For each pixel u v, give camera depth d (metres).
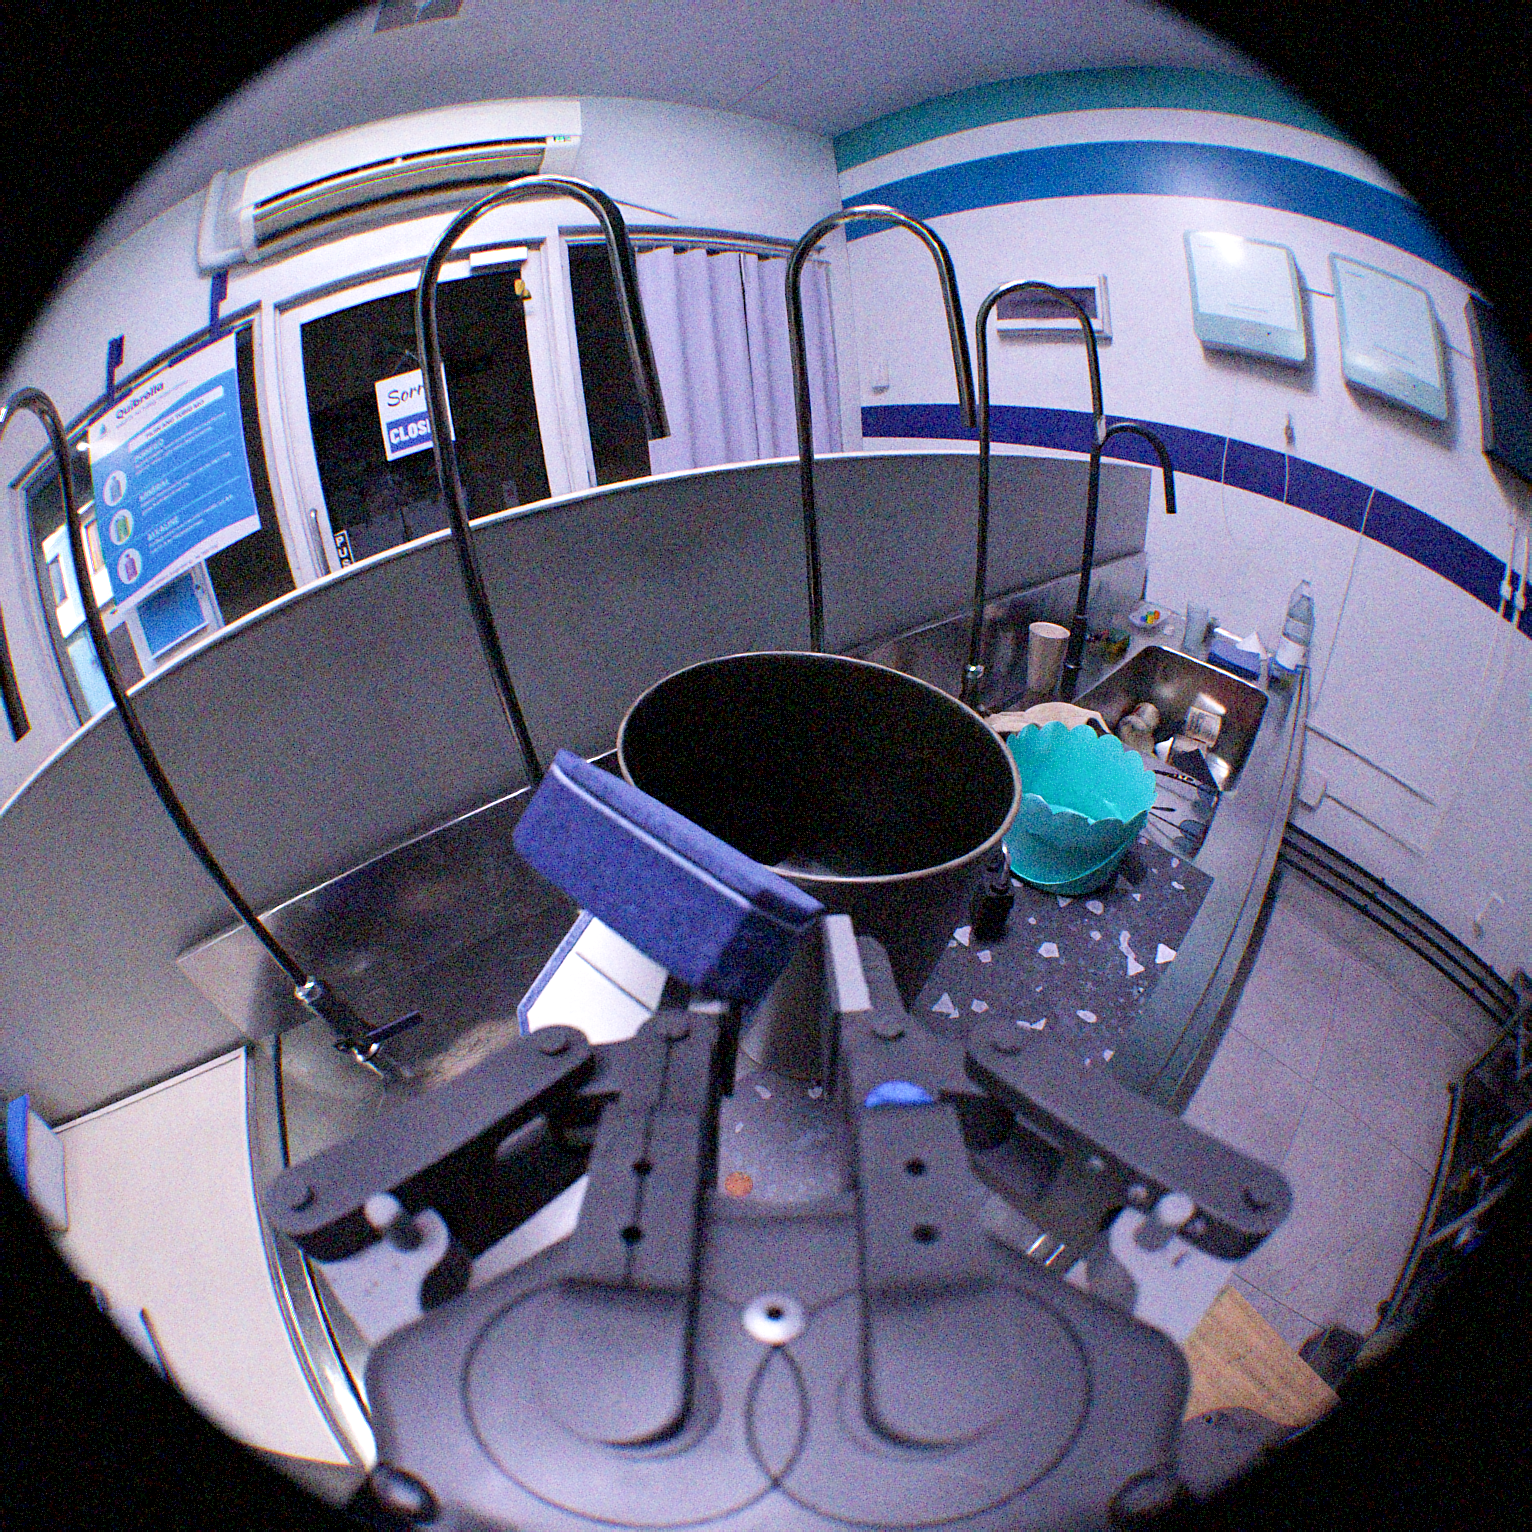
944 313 1.468
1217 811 0.619
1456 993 0.526
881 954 0.107
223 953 0.351
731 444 1.795
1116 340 1.056
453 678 0.461
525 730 0.425
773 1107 0.396
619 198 1.049
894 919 0.235
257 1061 0.374
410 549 0.383
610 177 0.992
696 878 0.088
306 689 0.370
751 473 0.552
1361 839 0.942
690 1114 0.056
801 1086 0.410
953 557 0.813
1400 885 0.806
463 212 0.181
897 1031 0.075
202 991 0.336
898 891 0.219
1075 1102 0.056
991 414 1.570
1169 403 1.040
